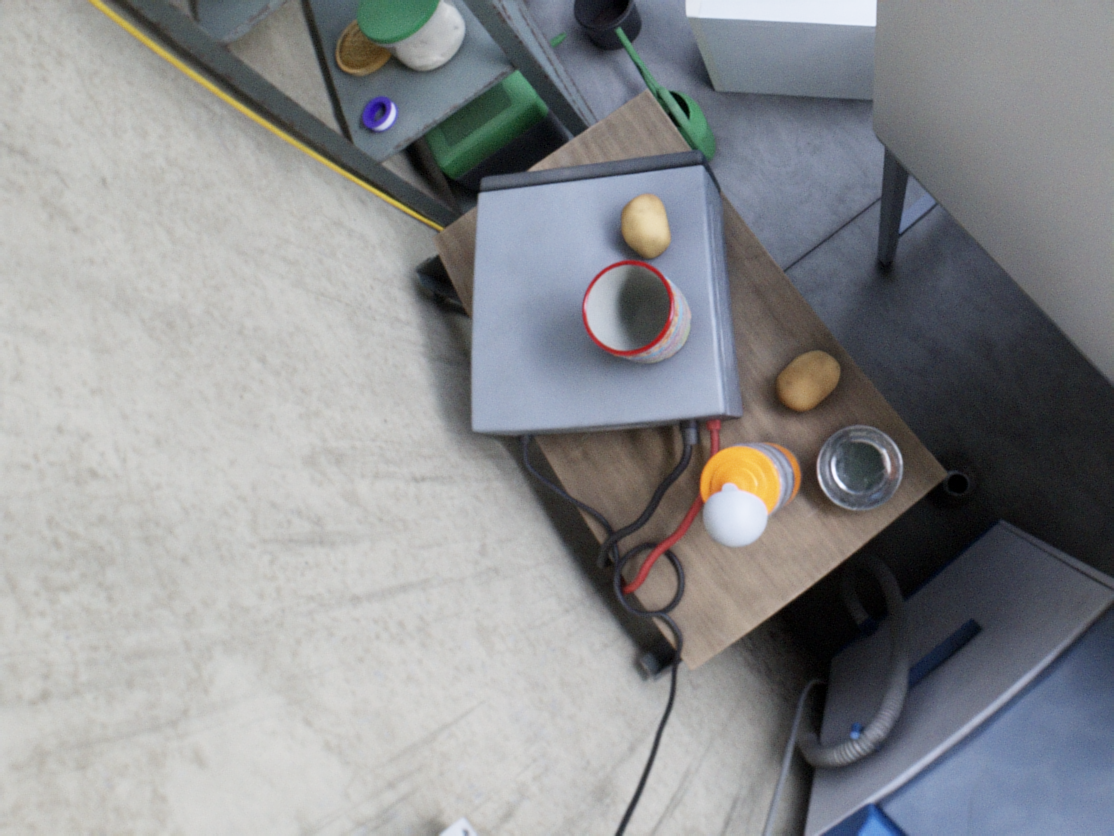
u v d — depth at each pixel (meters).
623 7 1.971
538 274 0.689
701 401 0.636
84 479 0.217
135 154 0.413
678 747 0.566
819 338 0.787
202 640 0.223
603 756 0.457
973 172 0.788
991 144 0.704
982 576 1.051
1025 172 0.679
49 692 0.126
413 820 0.247
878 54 0.803
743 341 0.783
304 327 0.534
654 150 0.894
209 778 0.165
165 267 0.387
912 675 0.789
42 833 0.085
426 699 0.345
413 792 0.266
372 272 0.743
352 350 0.592
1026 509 1.382
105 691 0.151
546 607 0.584
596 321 0.598
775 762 0.703
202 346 0.382
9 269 0.235
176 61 0.473
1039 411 1.485
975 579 1.062
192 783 0.155
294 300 0.545
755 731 0.738
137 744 0.146
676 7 1.985
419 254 0.925
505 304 0.672
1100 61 0.476
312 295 0.581
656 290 0.668
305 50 0.924
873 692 0.853
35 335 0.234
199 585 0.247
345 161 0.805
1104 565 1.318
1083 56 0.489
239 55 0.693
